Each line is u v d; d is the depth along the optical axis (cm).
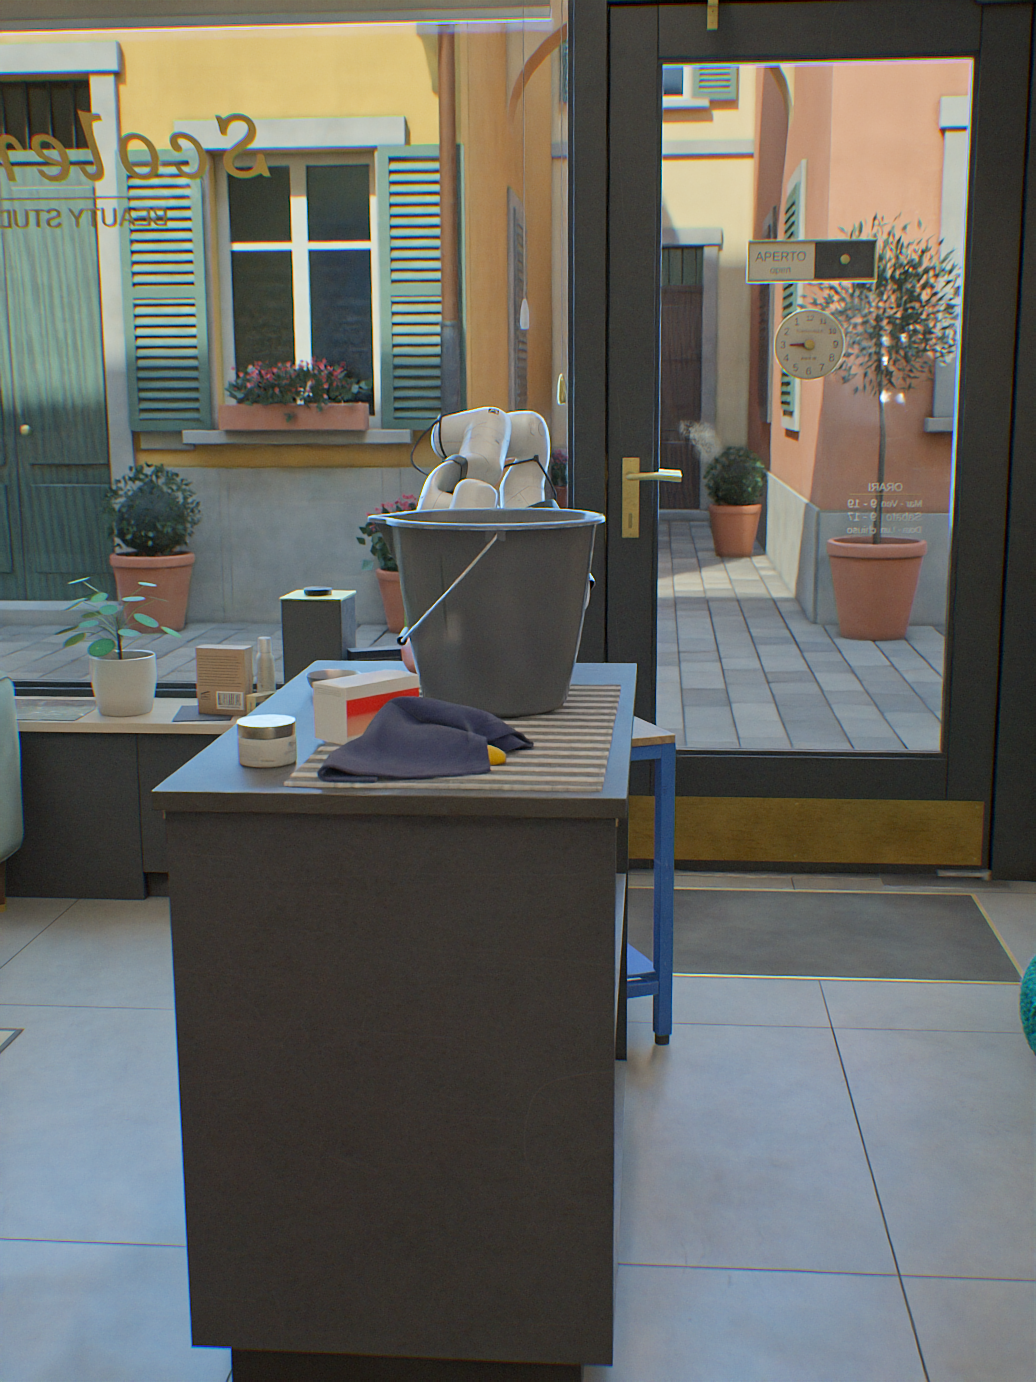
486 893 182.7
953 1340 211.3
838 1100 282.7
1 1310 219.4
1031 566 391.9
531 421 297.2
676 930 370.8
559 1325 192.3
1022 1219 241.9
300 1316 195.0
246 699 389.1
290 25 380.2
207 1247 194.3
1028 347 382.2
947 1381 202.6
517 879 182.1
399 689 208.8
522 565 211.5
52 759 391.4
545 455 301.2
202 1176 192.6
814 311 387.0
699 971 344.6
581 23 377.0
